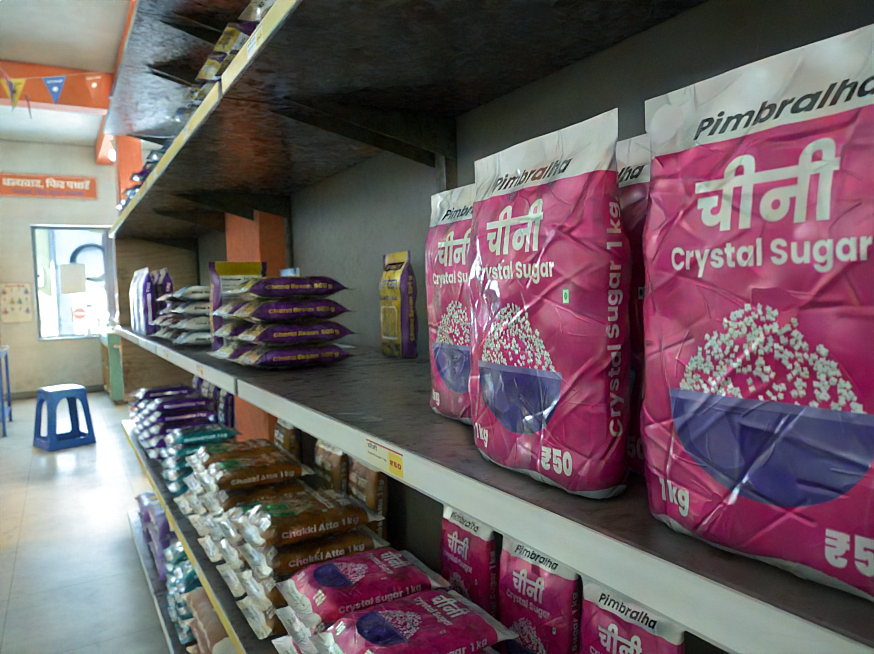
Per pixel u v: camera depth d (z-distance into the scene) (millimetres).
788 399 279
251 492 1499
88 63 5649
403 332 1244
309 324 1154
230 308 1254
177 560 2142
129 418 6719
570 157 409
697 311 316
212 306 1396
